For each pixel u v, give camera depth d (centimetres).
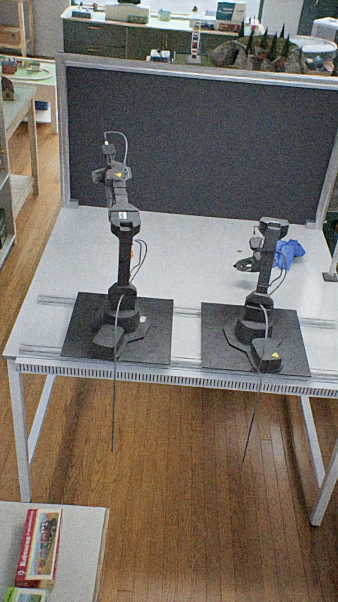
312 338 226.6
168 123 272.6
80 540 148.7
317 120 269.4
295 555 248.2
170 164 284.1
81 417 299.1
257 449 291.2
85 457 279.5
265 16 781.3
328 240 331.0
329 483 241.3
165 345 211.1
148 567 239.0
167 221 292.7
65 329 219.7
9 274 395.3
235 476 277.3
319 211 291.2
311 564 245.7
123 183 207.3
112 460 279.3
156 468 277.5
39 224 451.6
